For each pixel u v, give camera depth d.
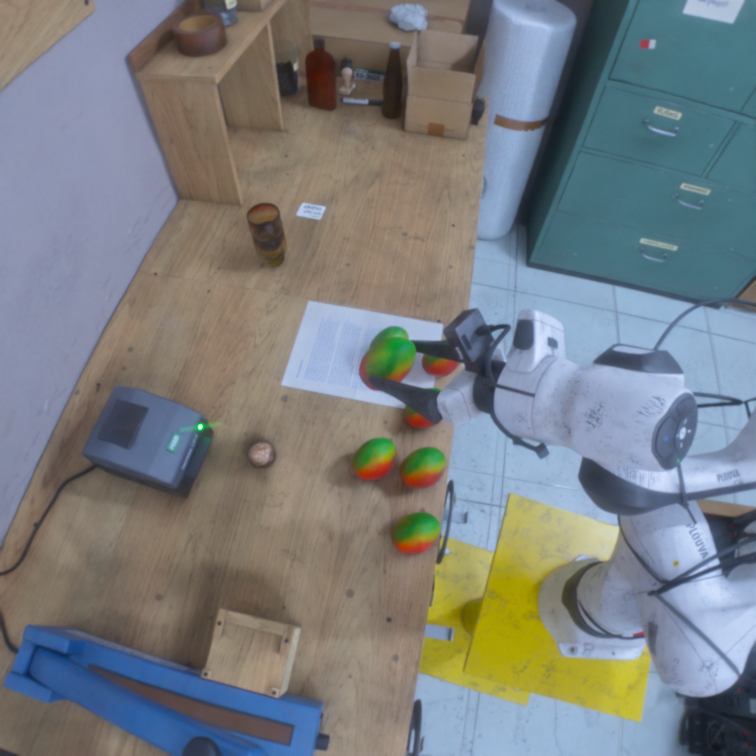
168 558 0.775
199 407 0.914
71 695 0.525
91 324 0.957
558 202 1.886
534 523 0.892
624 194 1.775
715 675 0.439
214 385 0.938
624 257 2.054
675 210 1.775
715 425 1.890
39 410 0.838
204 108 0.945
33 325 0.787
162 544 0.785
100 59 0.792
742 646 0.448
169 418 0.777
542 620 0.803
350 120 1.383
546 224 1.998
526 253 2.307
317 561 0.787
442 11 1.559
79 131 0.793
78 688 0.527
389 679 0.701
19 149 0.670
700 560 0.491
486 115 1.430
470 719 1.363
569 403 0.421
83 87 0.771
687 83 1.346
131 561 0.767
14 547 0.761
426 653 1.448
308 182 1.235
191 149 1.047
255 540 0.799
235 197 1.161
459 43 1.308
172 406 0.787
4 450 0.759
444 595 1.539
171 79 0.886
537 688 0.750
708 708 1.299
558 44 1.482
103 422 0.760
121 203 0.973
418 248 1.133
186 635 0.717
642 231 1.908
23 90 0.647
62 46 0.696
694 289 2.112
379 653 0.720
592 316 2.138
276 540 0.800
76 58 0.734
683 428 0.379
